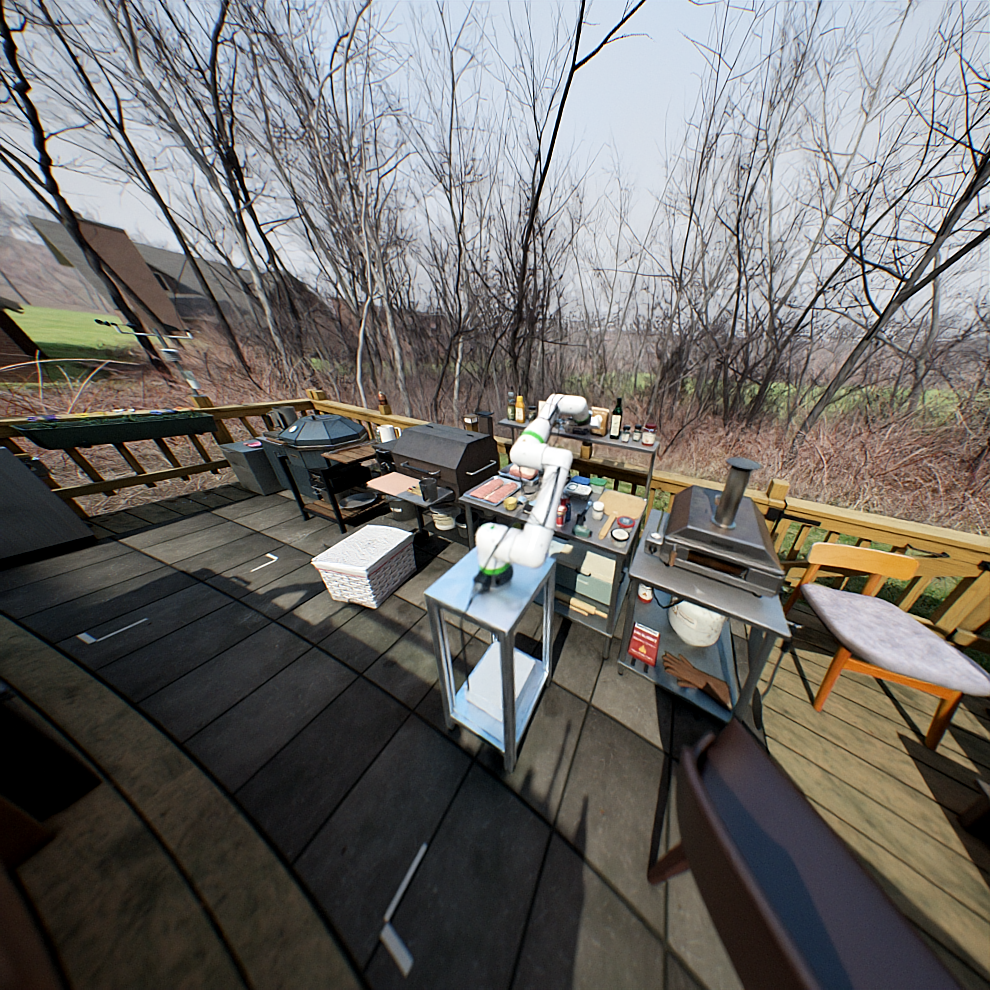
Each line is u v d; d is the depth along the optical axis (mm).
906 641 1568
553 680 1752
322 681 1755
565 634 2006
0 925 816
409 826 1306
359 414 3816
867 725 1719
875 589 2057
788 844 982
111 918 1238
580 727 1567
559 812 1332
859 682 1907
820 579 3153
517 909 1165
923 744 1692
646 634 1866
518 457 1257
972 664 1521
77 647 2024
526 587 1201
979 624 1925
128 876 1298
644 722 1603
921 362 9913
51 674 1905
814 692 1820
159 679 1828
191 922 1204
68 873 1327
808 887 931
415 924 1151
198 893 1246
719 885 801
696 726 1608
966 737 1755
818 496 6109
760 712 1514
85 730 1669
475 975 1089
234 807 1391
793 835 998
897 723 1758
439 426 2479
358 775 1429
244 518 3122
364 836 1295
